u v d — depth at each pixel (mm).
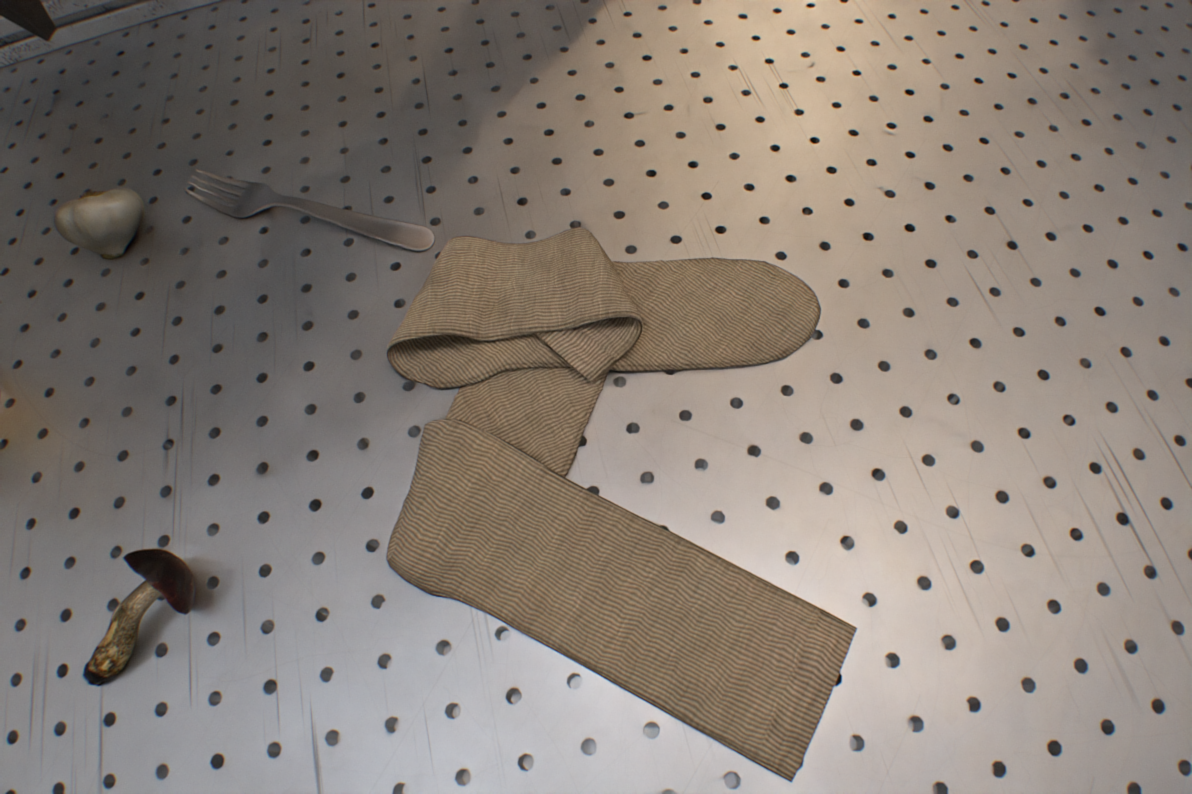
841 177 400
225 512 323
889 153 408
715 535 307
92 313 383
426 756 270
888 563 297
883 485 314
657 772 264
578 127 429
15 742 279
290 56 482
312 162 429
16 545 319
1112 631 277
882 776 259
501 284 364
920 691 272
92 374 364
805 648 278
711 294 361
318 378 355
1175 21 464
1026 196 389
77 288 393
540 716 276
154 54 498
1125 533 296
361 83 462
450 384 345
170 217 415
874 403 333
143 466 336
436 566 294
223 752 273
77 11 494
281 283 385
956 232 378
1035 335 346
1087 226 379
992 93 430
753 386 340
